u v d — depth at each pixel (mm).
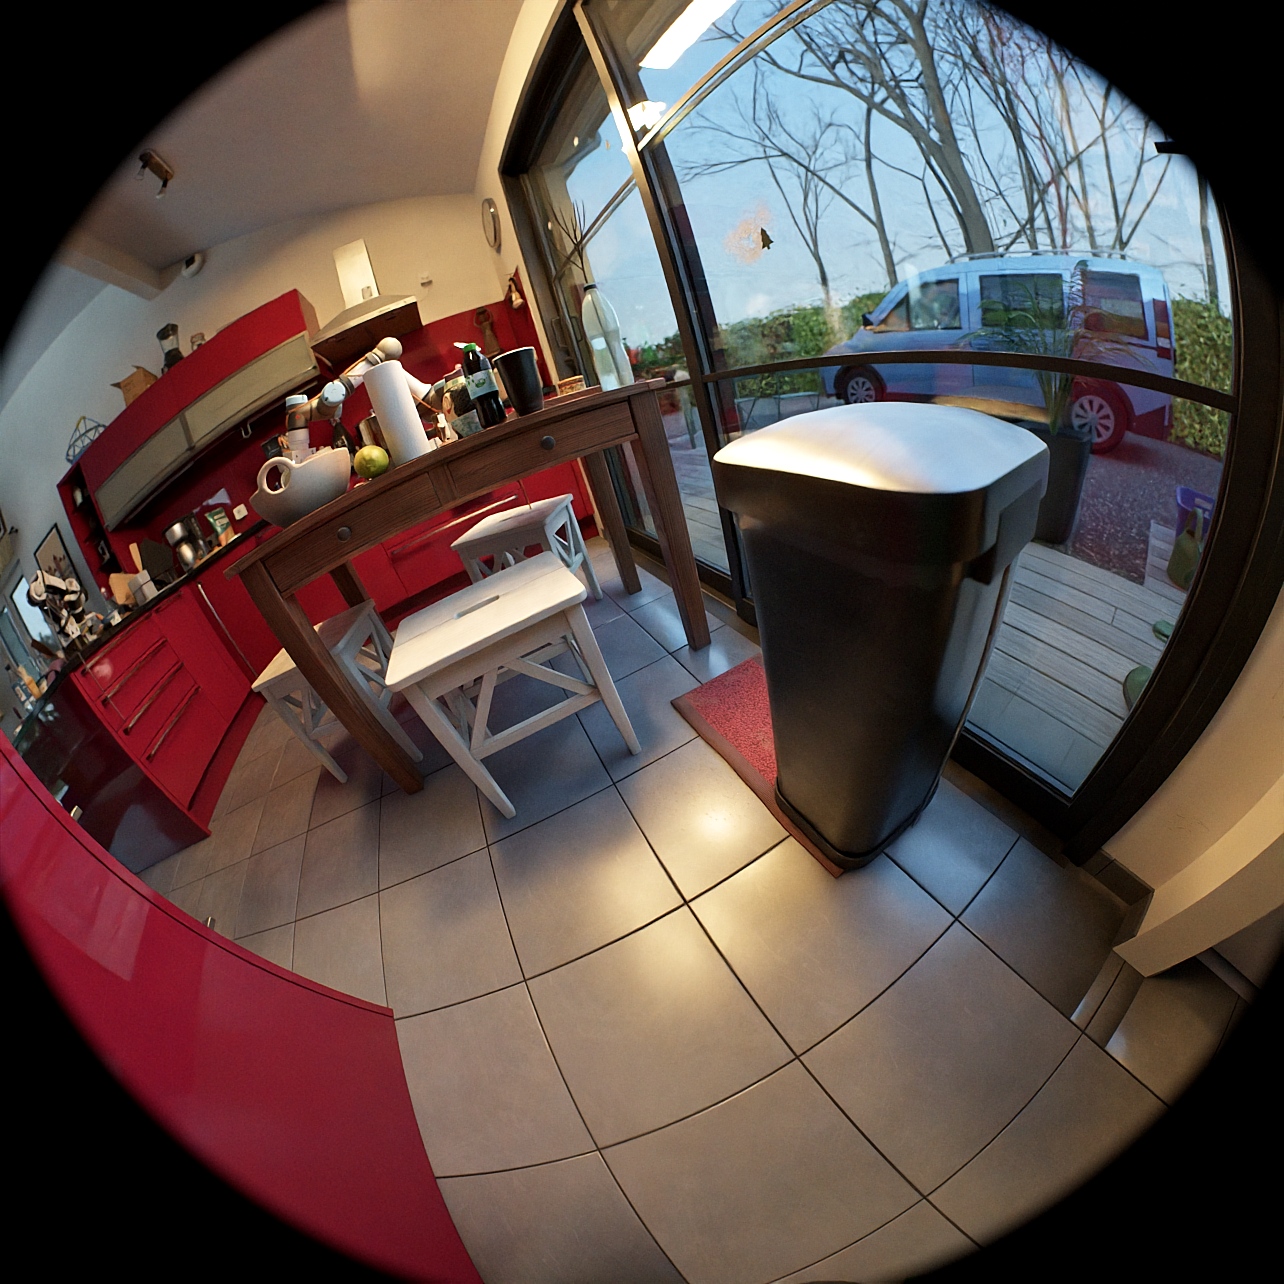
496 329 1965
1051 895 371
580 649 755
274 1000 242
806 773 546
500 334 1991
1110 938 247
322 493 649
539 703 1178
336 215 1107
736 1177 188
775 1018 400
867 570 279
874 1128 203
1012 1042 219
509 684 1297
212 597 1318
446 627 713
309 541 622
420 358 1840
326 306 1399
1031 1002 253
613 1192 180
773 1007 416
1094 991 200
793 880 591
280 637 647
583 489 2126
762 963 483
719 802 770
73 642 447
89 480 690
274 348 1165
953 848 529
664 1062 371
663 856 696
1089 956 250
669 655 1225
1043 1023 214
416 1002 468
